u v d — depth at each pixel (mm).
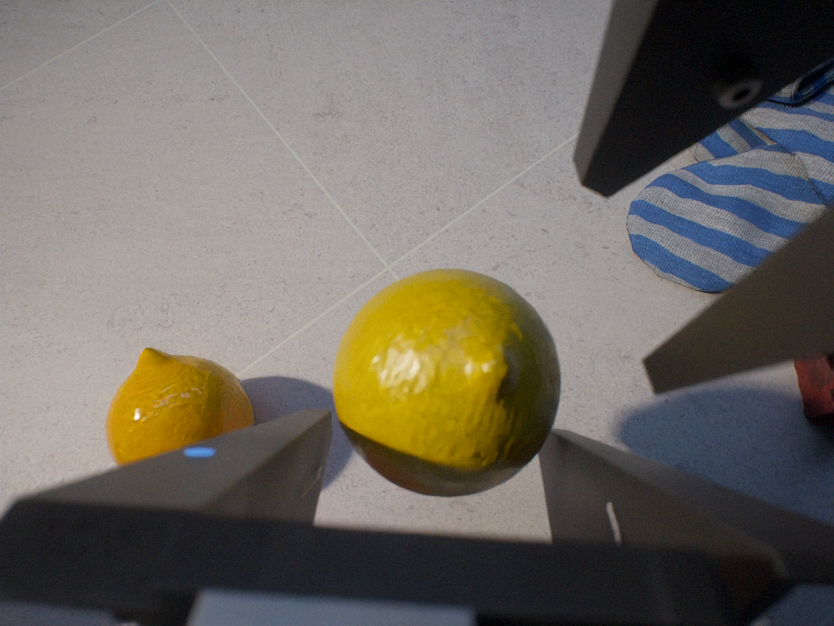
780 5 70
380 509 255
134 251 302
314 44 346
